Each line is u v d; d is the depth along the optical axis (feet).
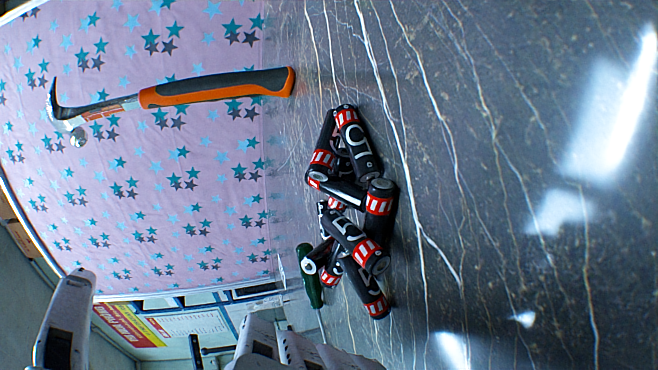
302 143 0.994
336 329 0.928
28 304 3.532
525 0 0.170
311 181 0.588
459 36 0.266
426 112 0.354
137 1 1.172
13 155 1.144
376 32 0.430
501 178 0.251
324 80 0.700
